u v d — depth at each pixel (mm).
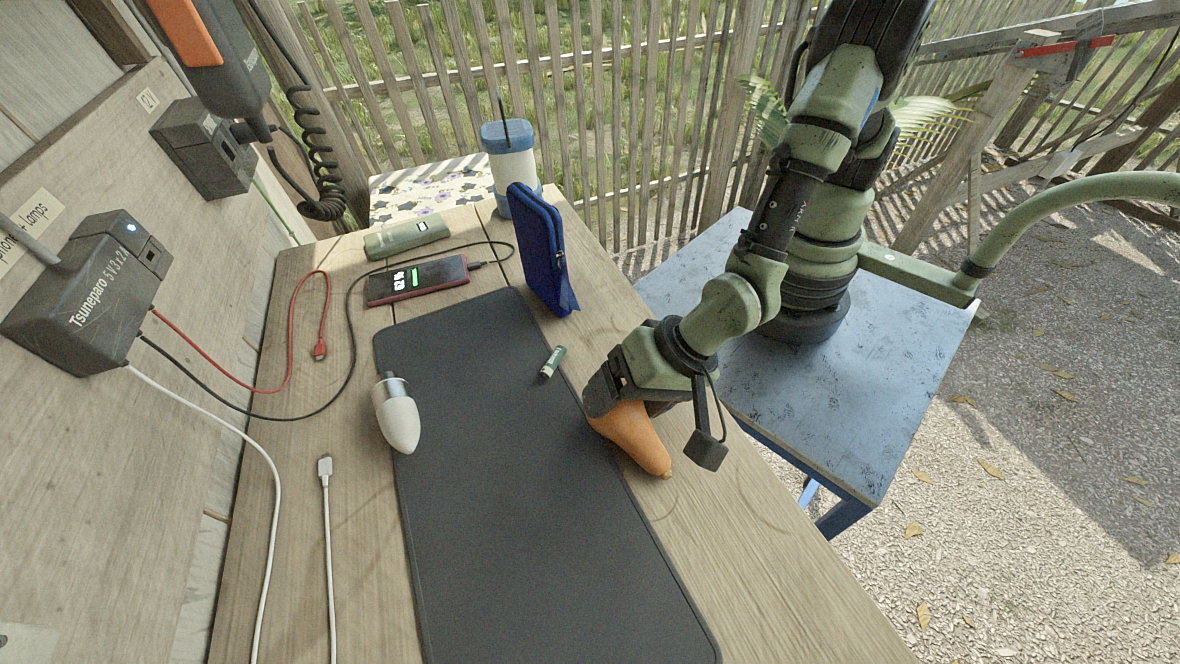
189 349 430
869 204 525
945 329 669
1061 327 1694
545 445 463
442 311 620
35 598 240
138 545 309
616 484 429
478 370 540
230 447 473
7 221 288
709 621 349
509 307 619
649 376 355
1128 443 1348
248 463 467
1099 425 1395
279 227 816
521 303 624
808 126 277
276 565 393
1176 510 1205
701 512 410
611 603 358
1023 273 1926
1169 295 1791
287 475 455
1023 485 1271
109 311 319
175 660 330
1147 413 1418
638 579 370
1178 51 2022
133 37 500
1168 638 1009
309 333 605
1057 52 1241
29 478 258
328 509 425
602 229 1985
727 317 331
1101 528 1181
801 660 329
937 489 1274
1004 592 1087
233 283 550
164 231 455
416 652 343
